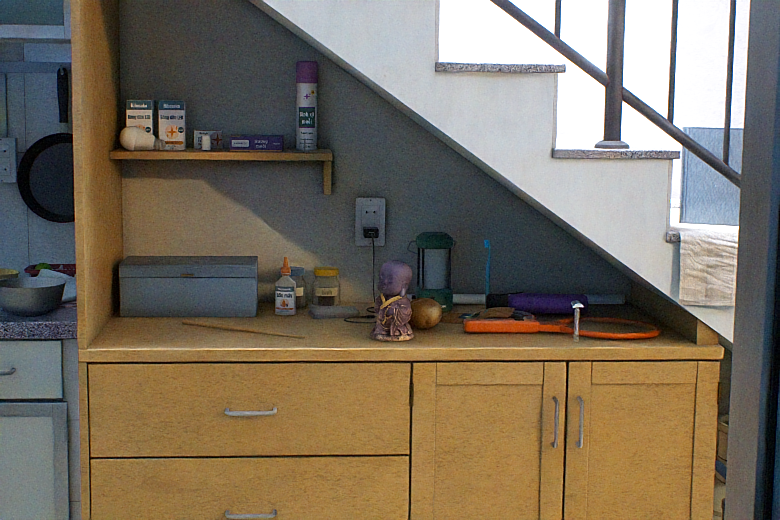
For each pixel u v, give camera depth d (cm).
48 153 343.0
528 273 327.9
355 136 319.9
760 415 103.5
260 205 320.5
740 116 357.2
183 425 268.5
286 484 271.8
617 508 278.5
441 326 293.9
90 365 265.3
